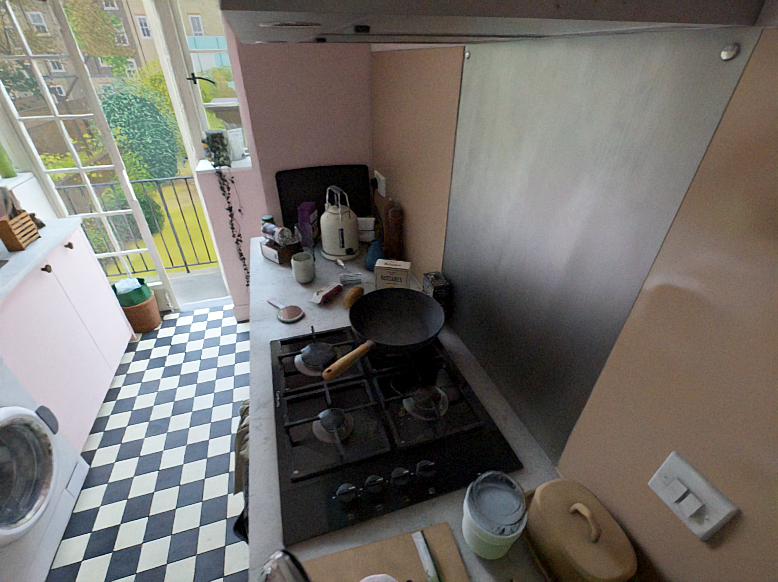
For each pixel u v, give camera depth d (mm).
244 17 274
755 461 411
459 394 931
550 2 289
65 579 1345
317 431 837
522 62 668
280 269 1503
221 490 1625
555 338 708
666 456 518
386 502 705
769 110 350
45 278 1679
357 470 760
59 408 1622
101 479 1669
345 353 1062
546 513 609
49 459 1403
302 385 959
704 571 490
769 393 388
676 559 529
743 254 390
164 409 2003
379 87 1462
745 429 416
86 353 1899
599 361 611
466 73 851
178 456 1766
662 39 434
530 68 651
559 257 661
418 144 1182
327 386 956
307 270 1366
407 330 1077
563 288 664
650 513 559
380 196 1712
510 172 756
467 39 713
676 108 432
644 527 574
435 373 993
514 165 740
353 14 261
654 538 560
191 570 1369
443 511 698
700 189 420
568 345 676
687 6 323
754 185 371
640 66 465
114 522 1512
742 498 431
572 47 558
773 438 391
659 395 513
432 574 591
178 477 1677
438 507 704
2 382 1295
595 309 601
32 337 1532
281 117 1530
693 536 498
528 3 284
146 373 2234
